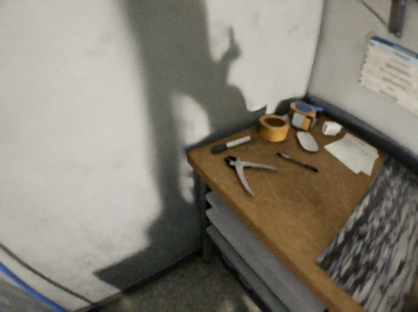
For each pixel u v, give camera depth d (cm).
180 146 58.3
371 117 62.4
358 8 46.9
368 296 24.2
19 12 16.7
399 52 42.2
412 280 23.3
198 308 92.0
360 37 52.6
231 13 41.9
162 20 34.5
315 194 45.1
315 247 34.3
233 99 60.2
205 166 52.5
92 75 32.9
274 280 45.2
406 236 32.3
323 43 66.8
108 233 59.8
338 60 64.9
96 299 80.2
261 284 54.3
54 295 58.5
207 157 55.4
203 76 49.0
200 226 96.1
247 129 67.2
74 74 30.5
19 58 21.6
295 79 74.0
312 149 57.3
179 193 70.8
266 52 56.5
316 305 32.1
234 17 43.1
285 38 57.4
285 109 82.0
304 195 44.9
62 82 29.8
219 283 104.0
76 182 43.1
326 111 77.5
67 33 25.3
